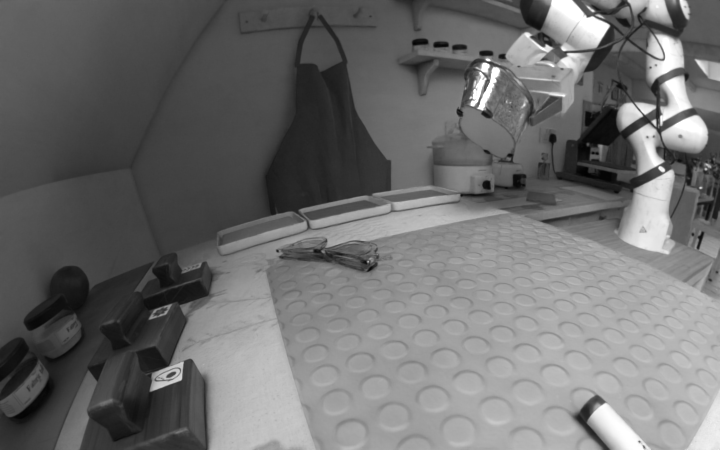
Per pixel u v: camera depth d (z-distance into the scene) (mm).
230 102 789
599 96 2970
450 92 1079
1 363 134
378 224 458
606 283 247
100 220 523
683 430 114
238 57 716
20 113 157
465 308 231
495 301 235
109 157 539
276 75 803
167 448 128
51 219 332
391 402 161
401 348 198
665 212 576
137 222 757
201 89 722
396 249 347
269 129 895
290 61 794
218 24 620
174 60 575
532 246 329
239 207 989
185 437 131
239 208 991
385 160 1093
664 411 127
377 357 193
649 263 565
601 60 331
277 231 439
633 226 647
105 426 114
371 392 168
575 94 1322
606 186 1189
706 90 2043
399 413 154
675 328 182
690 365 149
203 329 250
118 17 227
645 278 251
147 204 826
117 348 191
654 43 372
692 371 144
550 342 188
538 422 139
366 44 854
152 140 732
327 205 562
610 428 112
